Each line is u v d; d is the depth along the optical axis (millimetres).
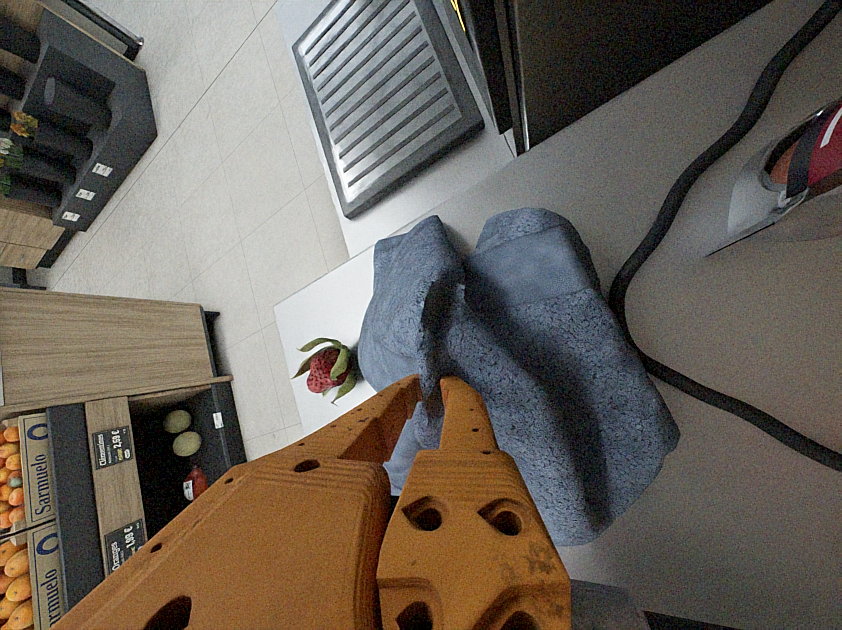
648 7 180
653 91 137
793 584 115
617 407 121
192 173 1939
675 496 131
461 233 178
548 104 230
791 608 115
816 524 112
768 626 118
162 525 1641
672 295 133
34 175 2198
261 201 1618
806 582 113
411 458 123
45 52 1781
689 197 131
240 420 1672
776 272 118
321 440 72
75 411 1121
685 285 131
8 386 1010
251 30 1680
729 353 124
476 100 339
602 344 118
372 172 384
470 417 76
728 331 124
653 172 136
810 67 115
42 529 963
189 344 1563
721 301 125
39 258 2970
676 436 119
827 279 112
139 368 1341
